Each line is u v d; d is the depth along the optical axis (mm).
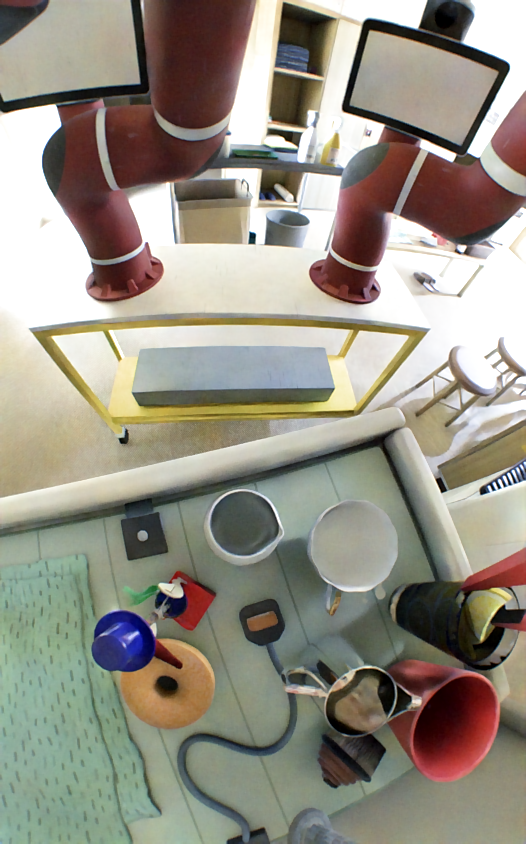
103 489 260
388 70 248
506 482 522
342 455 350
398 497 335
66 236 1862
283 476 328
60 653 191
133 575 251
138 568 255
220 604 252
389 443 360
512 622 137
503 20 861
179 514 290
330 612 223
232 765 168
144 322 554
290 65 1266
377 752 152
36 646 187
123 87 233
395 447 349
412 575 290
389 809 157
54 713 159
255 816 140
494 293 2432
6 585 206
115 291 548
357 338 1626
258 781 161
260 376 998
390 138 339
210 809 140
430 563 298
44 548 242
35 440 1056
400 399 1458
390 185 347
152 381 927
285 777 166
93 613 220
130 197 2329
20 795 108
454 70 211
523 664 295
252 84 1504
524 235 3260
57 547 246
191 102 178
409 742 133
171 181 352
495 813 112
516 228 3216
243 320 595
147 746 165
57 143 227
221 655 227
